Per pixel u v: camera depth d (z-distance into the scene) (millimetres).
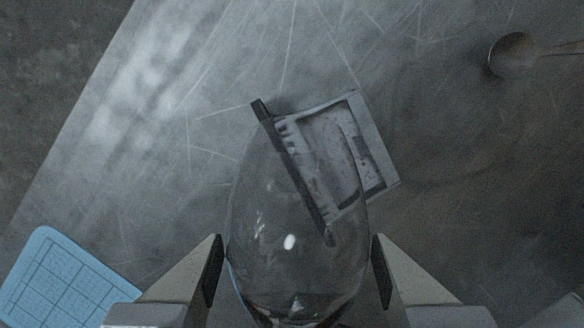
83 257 425
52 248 426
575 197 339
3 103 1291
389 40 310
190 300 122
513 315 391
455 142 334
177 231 400
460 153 337
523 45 298
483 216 355
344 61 320
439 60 311
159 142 366
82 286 441
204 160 367
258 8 313
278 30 317
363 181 351
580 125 316
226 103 345
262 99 340
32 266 439
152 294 125
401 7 300
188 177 376
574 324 353
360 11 305
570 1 284
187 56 333
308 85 331
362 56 317
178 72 339
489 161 336
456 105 322
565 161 328
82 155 381
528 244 360
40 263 436
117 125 365
